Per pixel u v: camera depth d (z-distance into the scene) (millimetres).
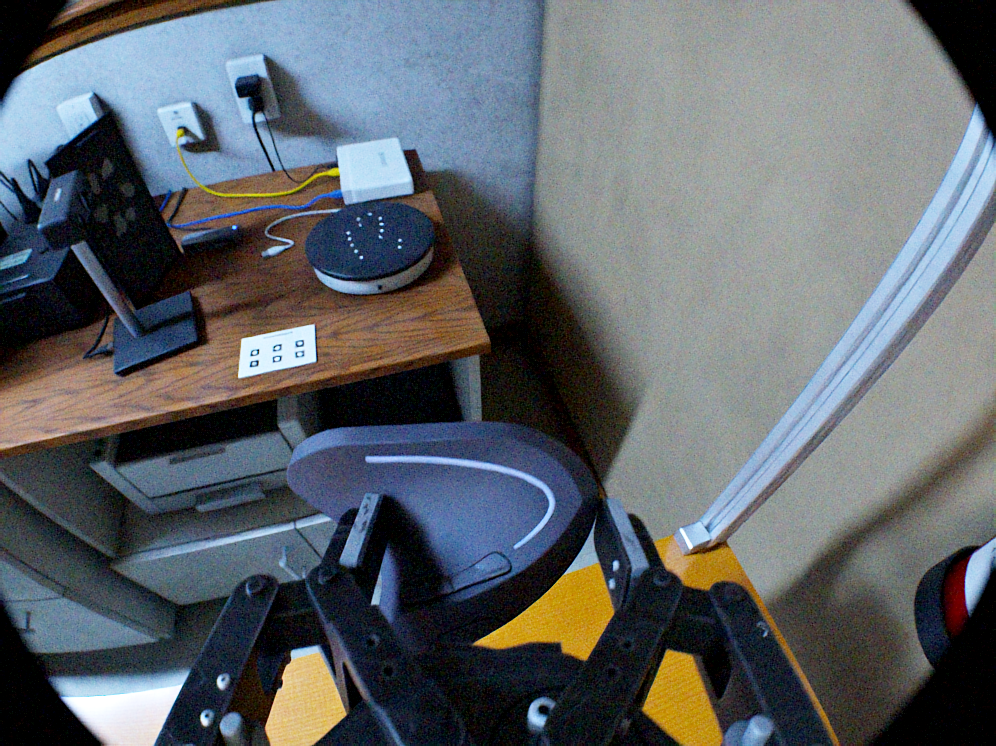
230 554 895
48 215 442
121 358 603
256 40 821
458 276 726
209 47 804
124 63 771
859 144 374
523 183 1212
